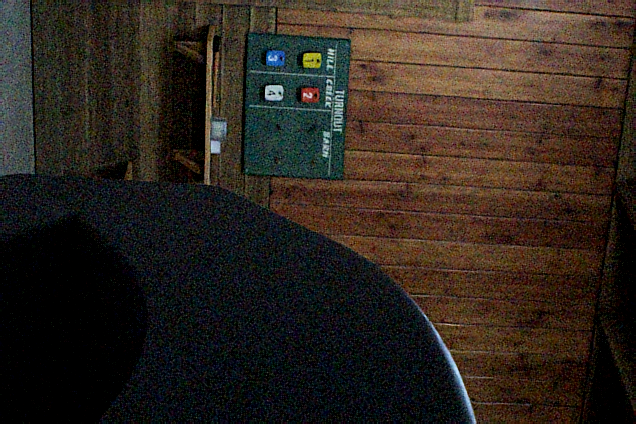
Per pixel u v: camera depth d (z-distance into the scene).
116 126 6.167
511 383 6.724
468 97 6.159
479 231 6.408
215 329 0.092
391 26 6.022
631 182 6.289
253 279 0.102
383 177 6.293
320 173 6.260
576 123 6.215
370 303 0.099
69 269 0.121
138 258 0.105
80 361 0.123
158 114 6.149
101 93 6.105
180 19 5.985
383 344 0.092
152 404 0.082
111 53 6.036
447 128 6.210
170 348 0.089
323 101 6.129
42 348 0.118
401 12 5.978
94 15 5.968
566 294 6.545
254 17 5.991
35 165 6.251
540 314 6.582
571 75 6.131
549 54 6.087
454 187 6.321
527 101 6.172
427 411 0.083
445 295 6.531
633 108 6.151
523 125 6.213
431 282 6.503
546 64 6.105
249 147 6.203
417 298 6.533
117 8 5.960
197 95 6.120
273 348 0.090
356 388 0.085
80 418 0.126
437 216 6.374
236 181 6.283
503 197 6.346
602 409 6.750
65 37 6.003
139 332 0.101
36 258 0.115
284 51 6.036
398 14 5.981
